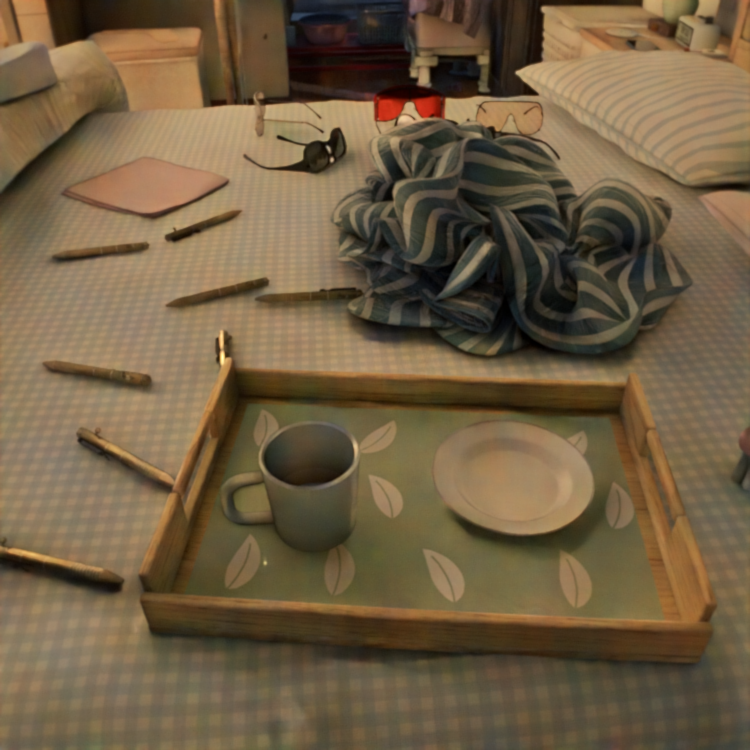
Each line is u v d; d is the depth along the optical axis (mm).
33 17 2519
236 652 514
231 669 504
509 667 500
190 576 553
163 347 823
